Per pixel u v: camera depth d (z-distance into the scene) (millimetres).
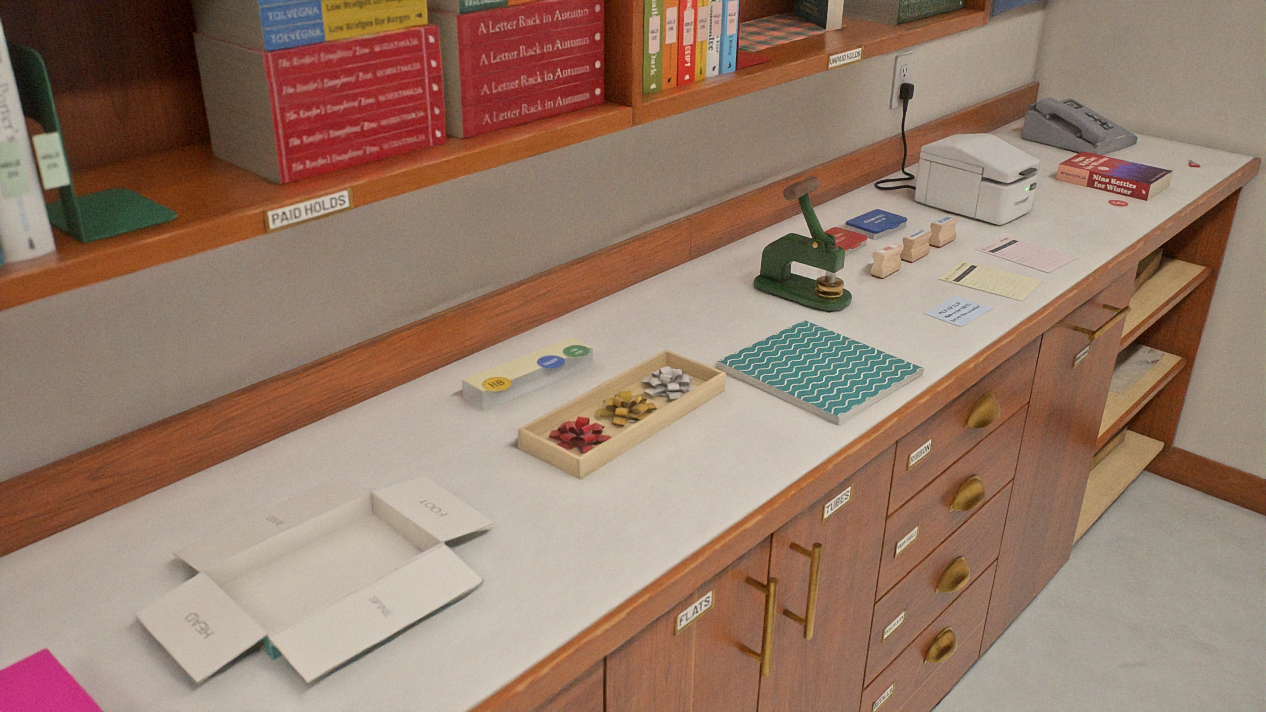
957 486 1831
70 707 951
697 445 1446
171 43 1189
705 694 1391
